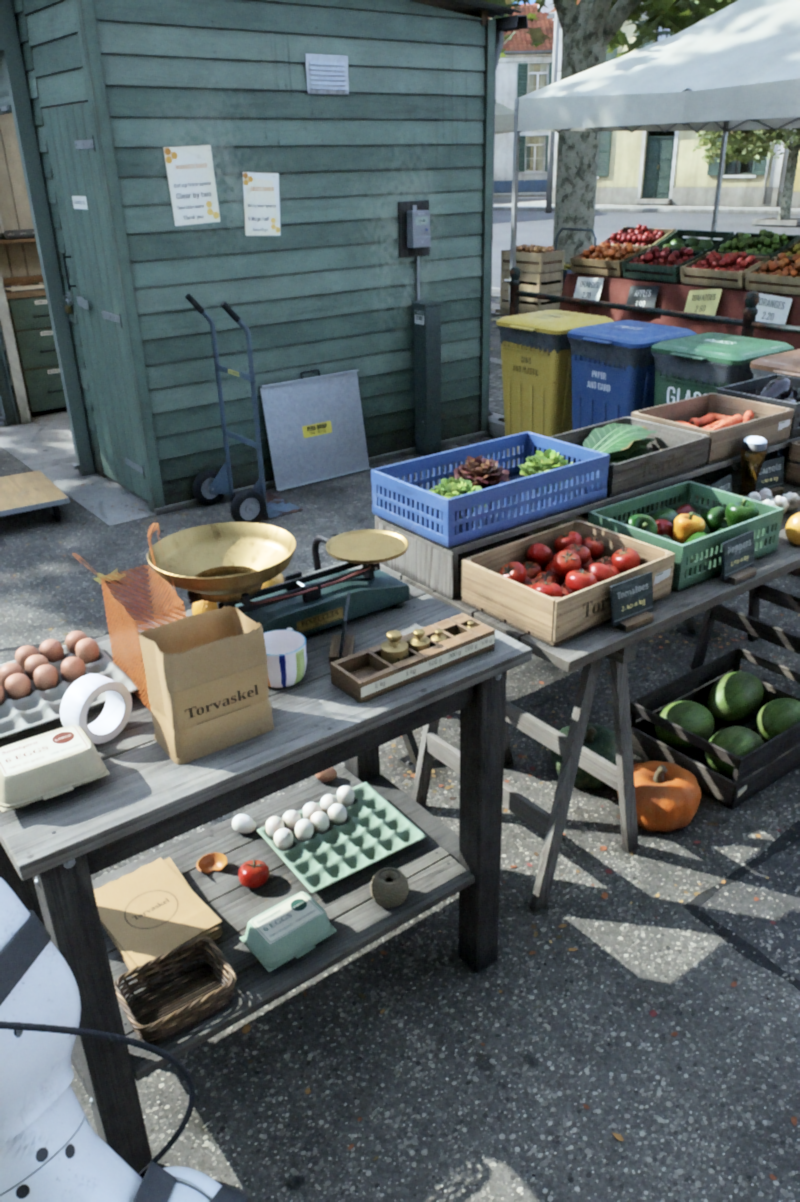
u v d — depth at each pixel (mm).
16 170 6802
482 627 1800
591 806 2699
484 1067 1932
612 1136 1792
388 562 2351
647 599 2053
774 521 2338
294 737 1544
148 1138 1806
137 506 5129
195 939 1786
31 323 6751
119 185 4334
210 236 4702
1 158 6718
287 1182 1723
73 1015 604
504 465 2550
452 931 2273
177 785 1431
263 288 4973
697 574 2210
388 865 2055
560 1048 1970
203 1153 1777
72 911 1394
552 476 2249
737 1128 1802
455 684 1703
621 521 2437
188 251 4653
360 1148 1780
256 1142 1794
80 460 5616
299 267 5058
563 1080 1902
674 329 4618
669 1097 1864
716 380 4119
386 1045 1984
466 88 5323
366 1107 1856
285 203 4890
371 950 2223
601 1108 1845
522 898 2369
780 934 2245
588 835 2584
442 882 2004
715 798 2708
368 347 5512
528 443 2569
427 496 2120
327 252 5138
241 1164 1756
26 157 4892
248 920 1915
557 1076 1910
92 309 4965
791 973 2138
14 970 571
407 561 2280
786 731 2714
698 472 2614
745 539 2239
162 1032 1637
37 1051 572
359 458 5635
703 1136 1789
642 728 2963
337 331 5343
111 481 5543
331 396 5435
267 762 1486
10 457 6058
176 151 4449
